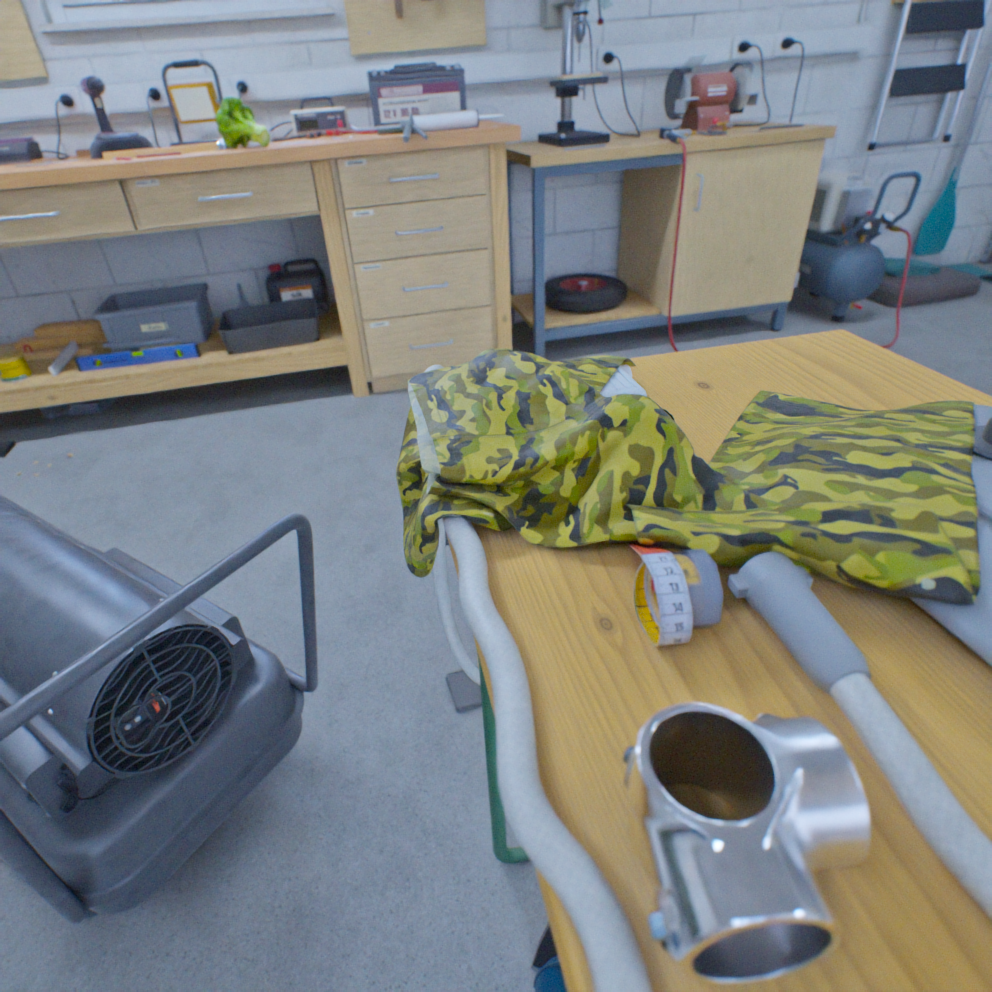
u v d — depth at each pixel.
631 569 0.379
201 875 0.969
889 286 2.899
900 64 2.785
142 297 2.584
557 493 0.439
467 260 2.237
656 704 0.297
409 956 0.860
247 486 1.949
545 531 0.413
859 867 0.231
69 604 0.799
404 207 2.102
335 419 2.307
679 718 0.238
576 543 0.392
